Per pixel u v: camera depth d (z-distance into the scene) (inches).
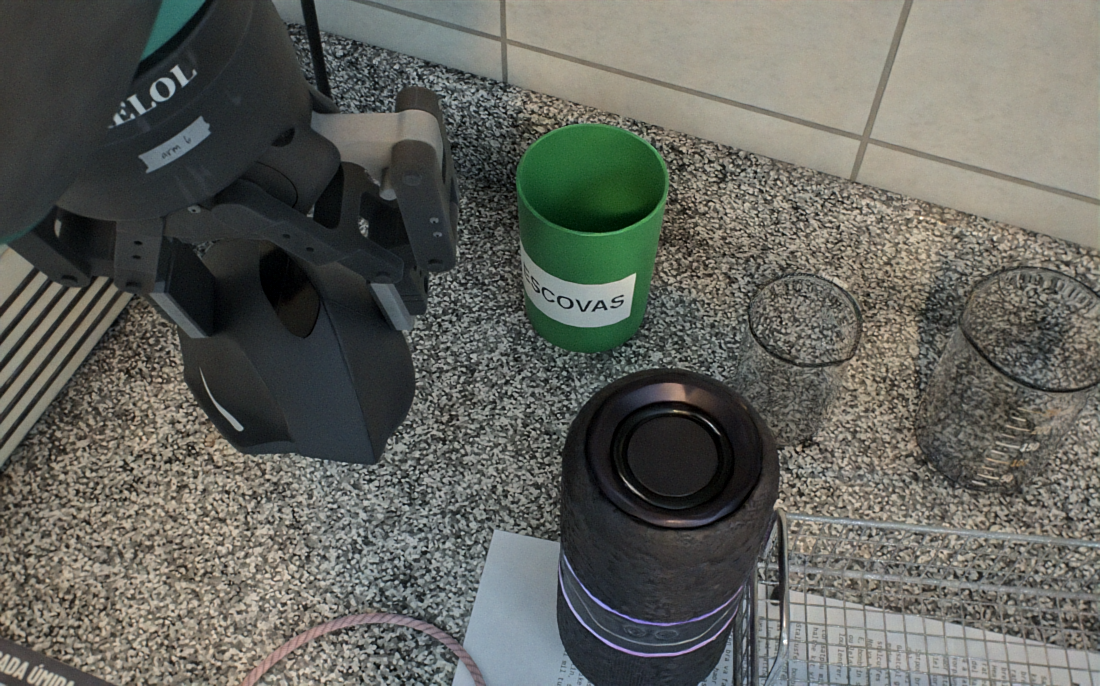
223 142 10.64
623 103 24.93
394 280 14.19
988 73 21.07
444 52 25.76
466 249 26.60
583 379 24.55
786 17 21.76
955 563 22.21
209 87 10.11
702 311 25.65
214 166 10.76
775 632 21.34
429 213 12.74
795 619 21.49
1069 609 21.71
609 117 25.21
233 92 10.40
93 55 4.88
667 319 25.51
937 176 23.28
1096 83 20.44
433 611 21.50
